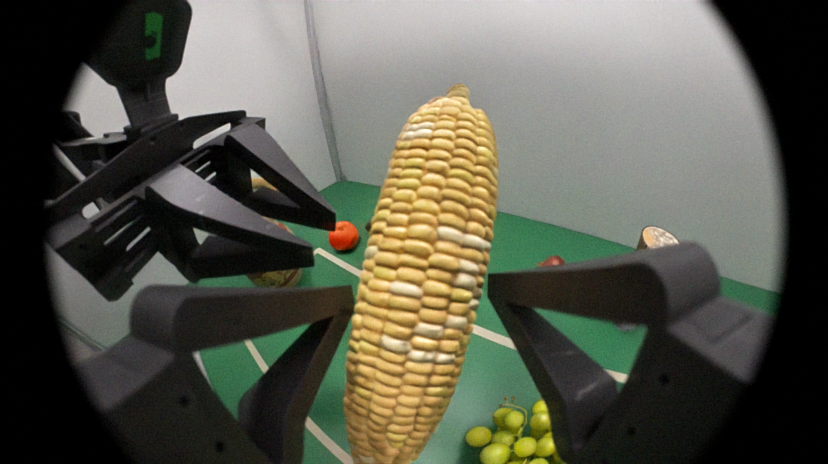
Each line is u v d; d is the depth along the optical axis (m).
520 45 0.344
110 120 0.215
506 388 0.247
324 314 0.071
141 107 0.060
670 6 0.132
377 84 0.587
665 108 0.224
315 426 0.219
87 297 0.214
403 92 0.559
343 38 0.550
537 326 0.064
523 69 0.372
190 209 0.059
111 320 0.261
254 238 0.075
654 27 0.165
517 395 0.234
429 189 0.082
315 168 0.802
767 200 0.137
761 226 0.154
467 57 0.421
